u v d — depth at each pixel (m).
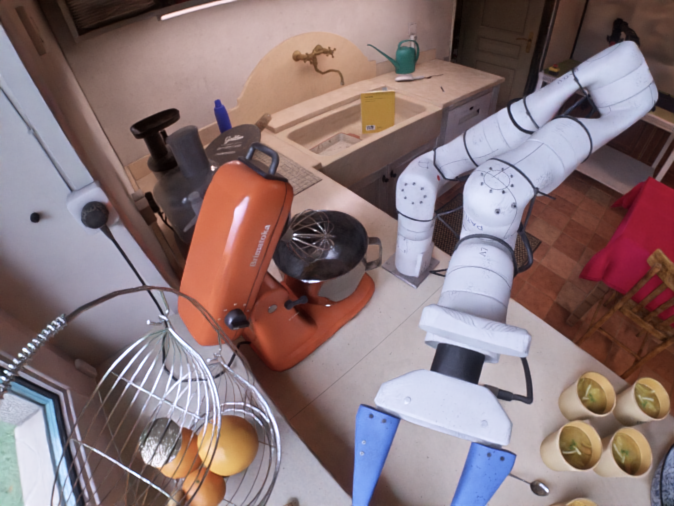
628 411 0.518
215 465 0.386
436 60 2.284
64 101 0.409
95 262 0.497
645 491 0.445
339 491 0.443
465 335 0.225
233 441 0.401
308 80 1.686
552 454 0.491
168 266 0.751
